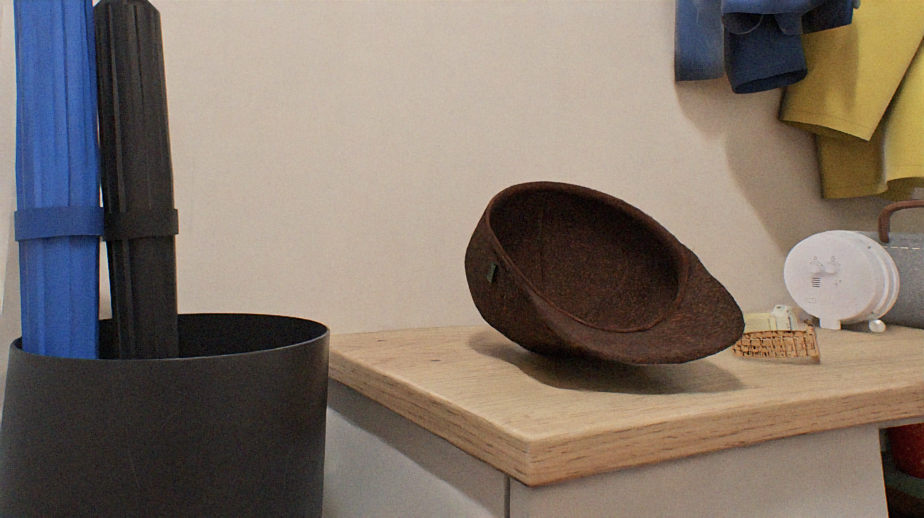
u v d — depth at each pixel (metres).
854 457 0.515
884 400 0.517
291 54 0.668
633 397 0.447
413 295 0.721
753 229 1.011
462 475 0.420
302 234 0.663
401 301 0.714
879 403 0.514
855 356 0.636
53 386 0.388
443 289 0.740
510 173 0.795
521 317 0.513
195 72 0.621
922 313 0.849
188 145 0.615
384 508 0.504
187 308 0.607
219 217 0.625
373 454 0.524
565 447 0.367
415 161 0.731
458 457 0.425
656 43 0.931
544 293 0.678
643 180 0.904
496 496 0.390
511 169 0.796
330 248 0.677
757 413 0.447
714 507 0.439
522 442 0.360
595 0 0.878
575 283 0.681
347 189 0.689
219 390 0.395
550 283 0.683
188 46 0.620
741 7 0.838
